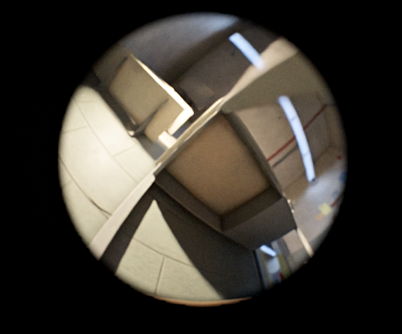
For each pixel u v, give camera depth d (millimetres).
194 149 519
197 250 399
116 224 199
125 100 568
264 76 62
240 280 394
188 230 452
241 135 416
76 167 206
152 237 300
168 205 467
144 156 545
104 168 306
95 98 407
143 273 183
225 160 534
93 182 242
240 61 2081
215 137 492
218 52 2020
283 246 2042
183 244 373
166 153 532
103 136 369
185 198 540
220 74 2262
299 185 3038
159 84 536
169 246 322
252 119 2654
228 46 1927
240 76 2247
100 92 466
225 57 2068
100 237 143
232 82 2325
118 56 433
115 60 443
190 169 561
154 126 635
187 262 317
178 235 390
